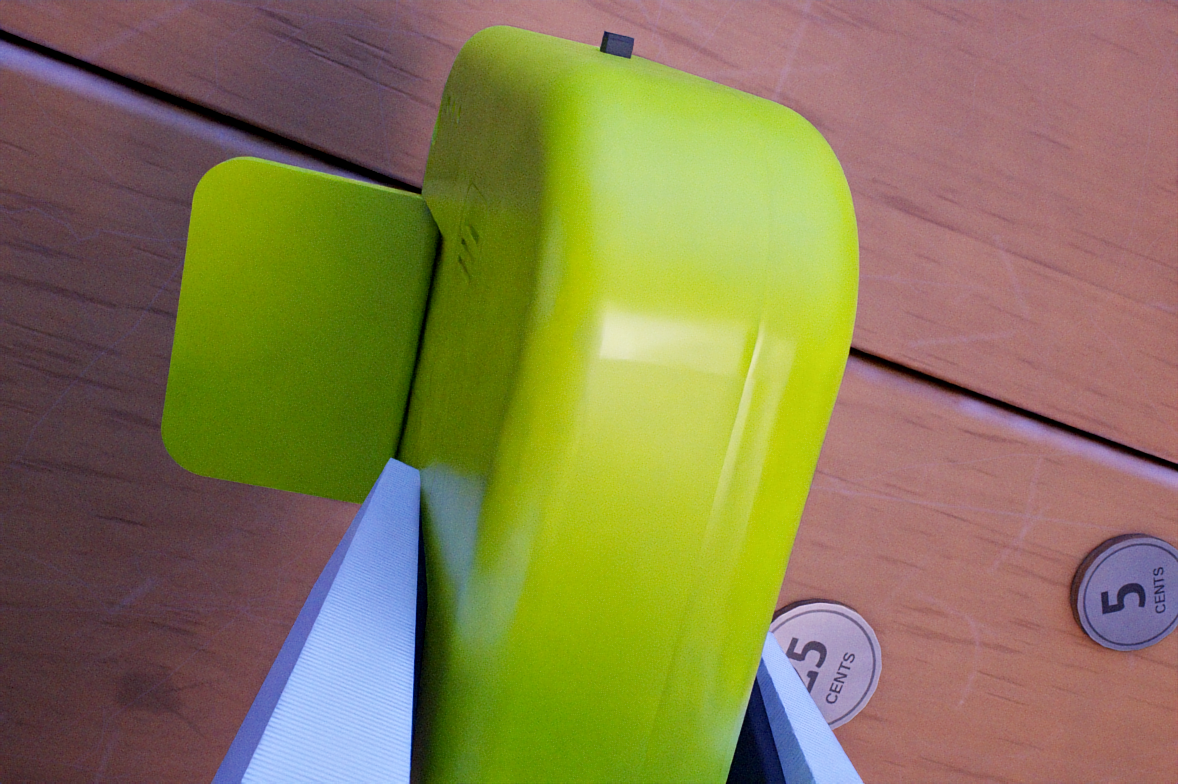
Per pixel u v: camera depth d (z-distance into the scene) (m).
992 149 0.204
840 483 0.213
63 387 0.184
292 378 0.131
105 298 0.183
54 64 0.175
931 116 0.201
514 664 0.077
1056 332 0.214
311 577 0.198
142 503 0.191
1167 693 0.236
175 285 0.184
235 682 0.200
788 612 0.215
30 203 0.178
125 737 0.199
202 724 0.201
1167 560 0.227
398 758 0.069
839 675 0.220
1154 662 0.234
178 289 0.184
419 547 0.095
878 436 0.212
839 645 0.218
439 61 0.184
